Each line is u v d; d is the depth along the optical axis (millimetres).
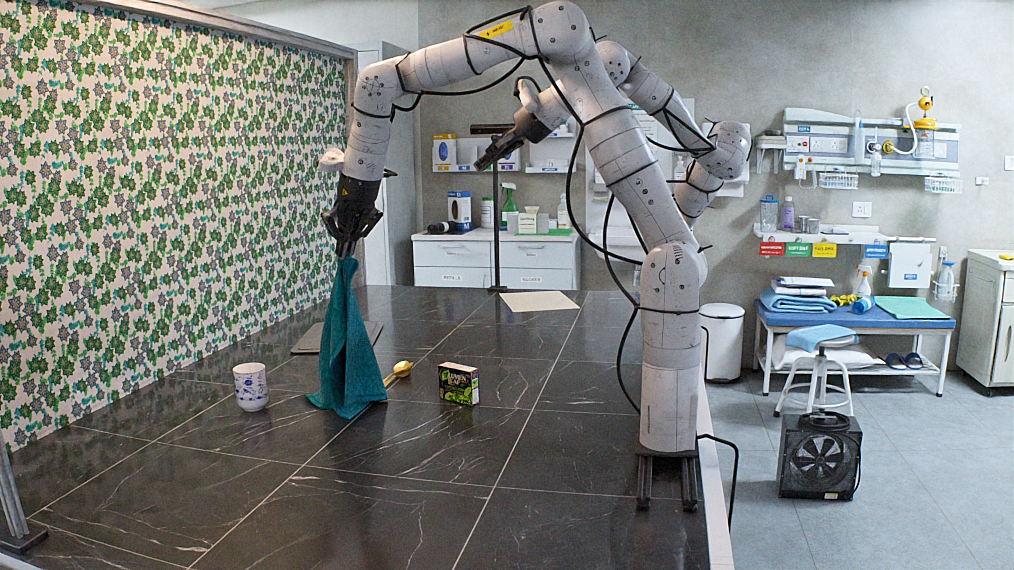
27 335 1110
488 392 1432
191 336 1631
